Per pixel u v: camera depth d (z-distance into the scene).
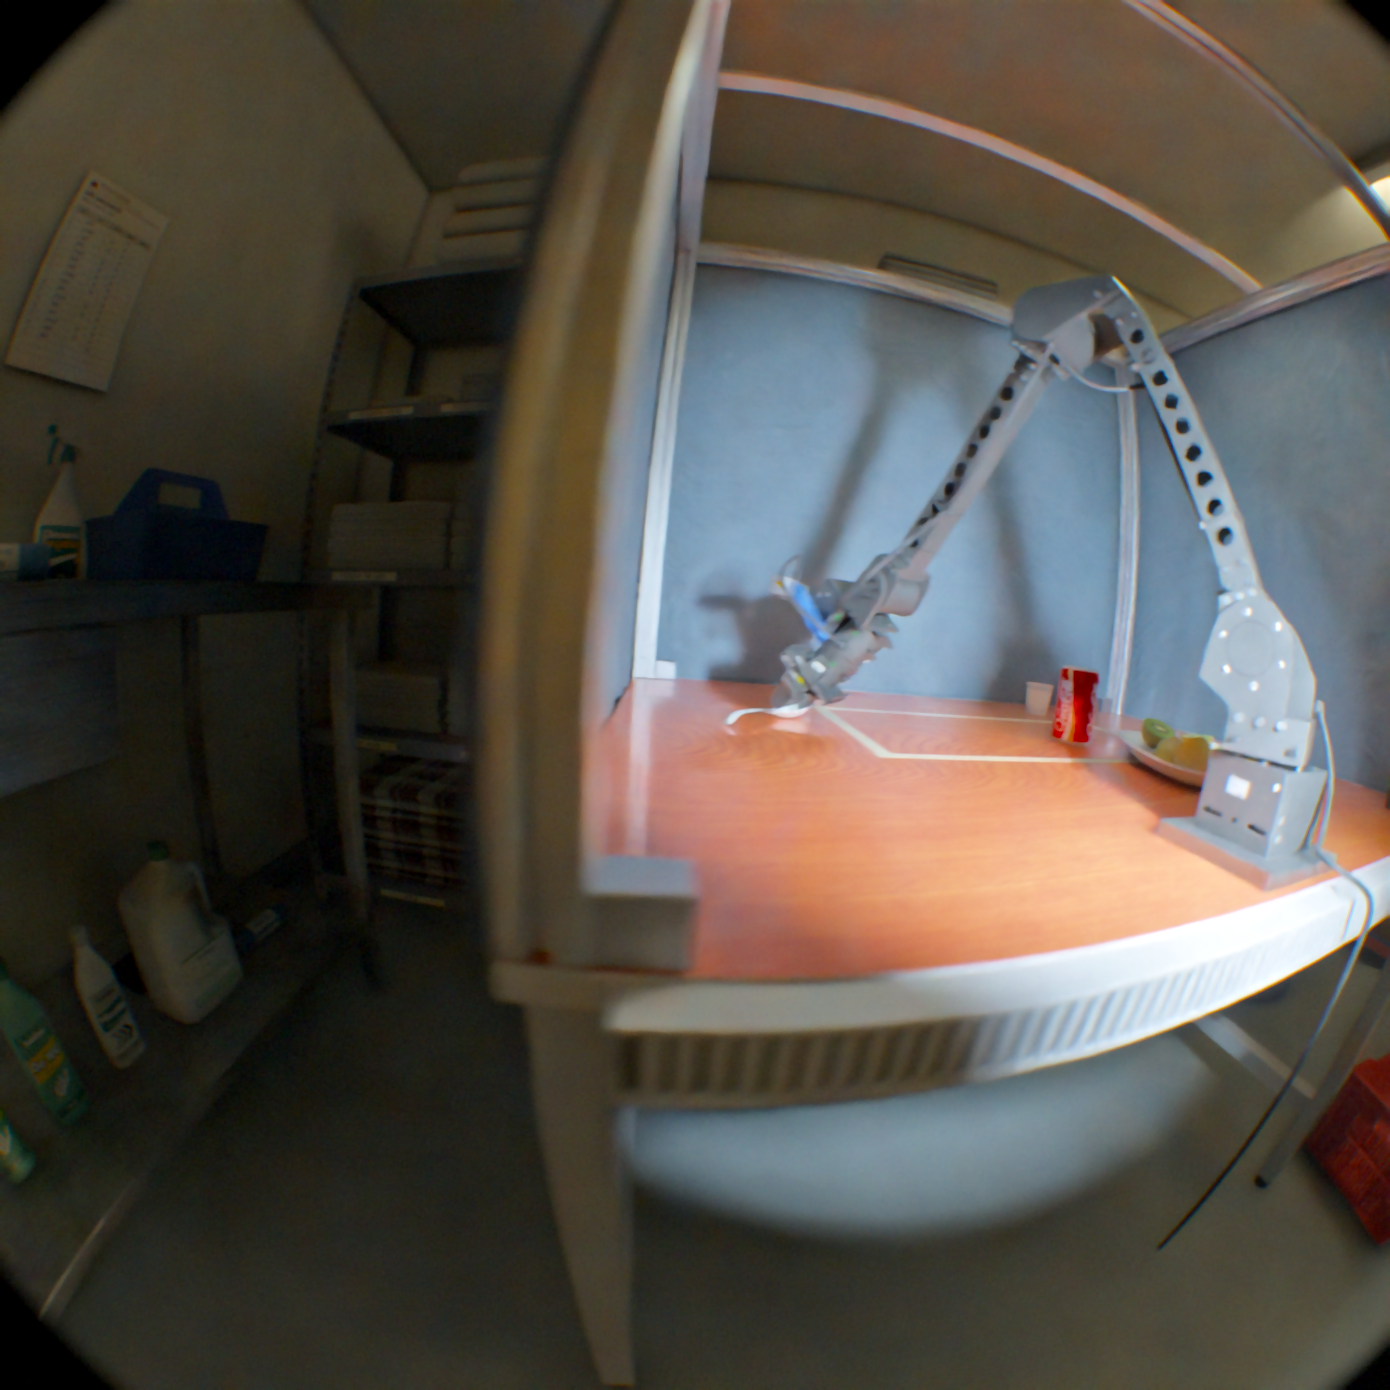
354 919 1.026
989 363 1.160
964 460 0.601
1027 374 0.510
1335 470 0.600
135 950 0.528
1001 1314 0.411
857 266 1.056
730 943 0.244
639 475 0.882
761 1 0.708
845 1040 0.194
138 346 0.604
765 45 0.889
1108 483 1.228
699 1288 0.511
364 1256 0.428
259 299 0.933
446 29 0.683
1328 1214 0.278
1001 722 0.964
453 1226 0.543
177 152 0.398
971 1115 0.866
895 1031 0.199
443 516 1.335
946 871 0.333
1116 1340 0.287
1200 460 0.360
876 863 0.343
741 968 0.225
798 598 0.813
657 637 1.187
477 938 0.211
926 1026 0.200
